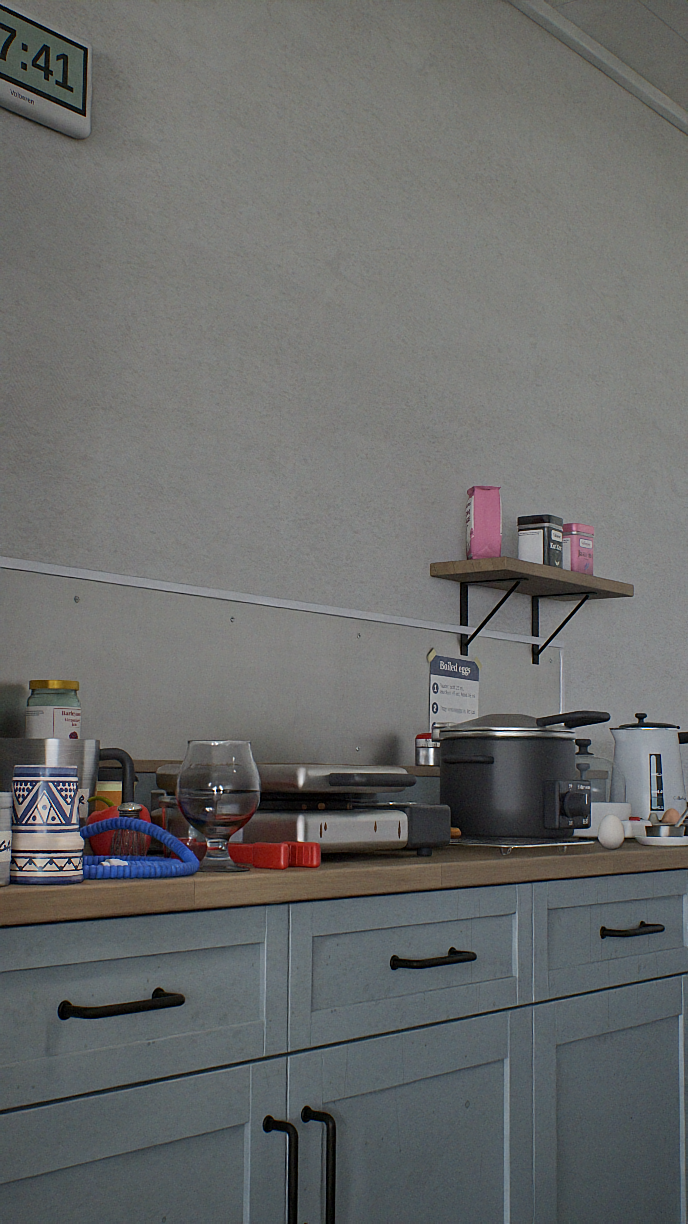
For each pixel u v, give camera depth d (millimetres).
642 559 3823
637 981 2521
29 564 2274
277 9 2814
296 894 1806
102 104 2454
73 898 1538
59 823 1565
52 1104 1523
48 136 2360
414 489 3071
